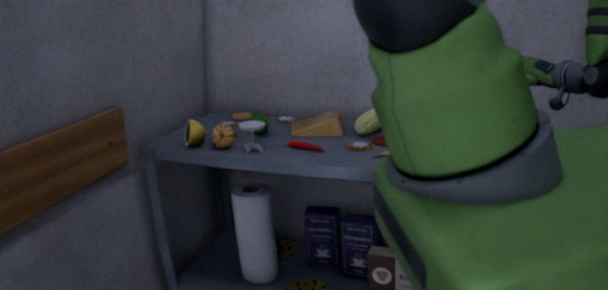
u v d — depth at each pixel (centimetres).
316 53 145.1
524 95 45.9
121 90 104.1
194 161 108.3
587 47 92.1
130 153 107.3
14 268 62.0
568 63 97.9
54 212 77.0
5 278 58.8
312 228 132.6
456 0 42.2
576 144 60.8
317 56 145.2
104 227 93.9
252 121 114.1
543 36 139.5
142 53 113.0
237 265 130.4
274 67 146.7
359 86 145.5
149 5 115.1
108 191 97.0
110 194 97.7
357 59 144.4
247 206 119.1
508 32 140.1
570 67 94.5
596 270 33.9
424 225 39.4
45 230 73.3
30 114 72.2
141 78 112.8
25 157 68.3
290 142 116.6
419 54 43.2
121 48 103.8
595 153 57.1
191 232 135.8
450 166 43.6
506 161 44.1
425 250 37.4
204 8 145.6
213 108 150.3
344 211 151.5
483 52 43.6
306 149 116.0
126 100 106.2
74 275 80.1
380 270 119.2
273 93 147.9
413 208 42.6
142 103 113.3
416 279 39.9
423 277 37.5
